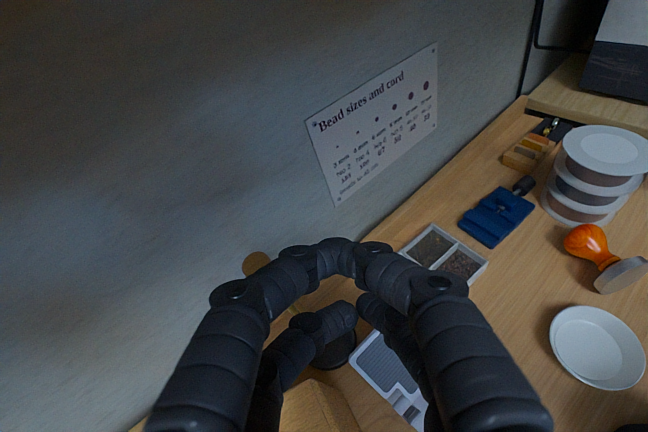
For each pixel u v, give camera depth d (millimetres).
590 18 628
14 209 156
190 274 269
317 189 321
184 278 267
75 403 254
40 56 132
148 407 329
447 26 316
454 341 60
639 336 249
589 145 305
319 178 314
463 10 319
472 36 356
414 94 339
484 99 465
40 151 151
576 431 219
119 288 228
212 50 185
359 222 408
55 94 143
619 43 397
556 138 435
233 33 187
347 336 330
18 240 164
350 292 385
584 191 305
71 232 184
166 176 209
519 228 372
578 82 515
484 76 427
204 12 170
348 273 115
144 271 236
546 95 515
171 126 194
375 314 132
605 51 418
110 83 158
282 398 101
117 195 193
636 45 382
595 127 320
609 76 435
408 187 447
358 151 328
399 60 297
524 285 321
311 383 224
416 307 82
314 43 228
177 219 233
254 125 234
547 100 504
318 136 281
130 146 183
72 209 178
